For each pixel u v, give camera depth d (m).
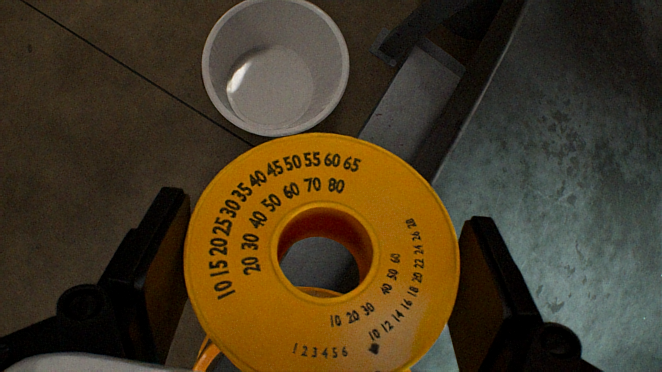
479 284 0.104
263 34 0.997
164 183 1.043
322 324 0.107
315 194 0.124
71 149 0.995
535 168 0.218
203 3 1.040
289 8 0.854
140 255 0.089
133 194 1.029
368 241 0.122
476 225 0.115
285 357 0.102
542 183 0.219
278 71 1.077
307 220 0.129
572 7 0.221
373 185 0.128
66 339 0.069
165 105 1.035
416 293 0.114
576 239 0.225
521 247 0.218
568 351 0.081
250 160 0.127
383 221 0.123
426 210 0.126
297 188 0.125
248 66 1.064
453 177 0.210
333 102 0.842
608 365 0.237
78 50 0.985
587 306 0.230
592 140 0.225
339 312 0.109
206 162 1.059
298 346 0.104
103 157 1.012
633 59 0.231
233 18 0.821
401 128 0.959
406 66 0.956
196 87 1.047
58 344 0.073
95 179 1.010
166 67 1.031
